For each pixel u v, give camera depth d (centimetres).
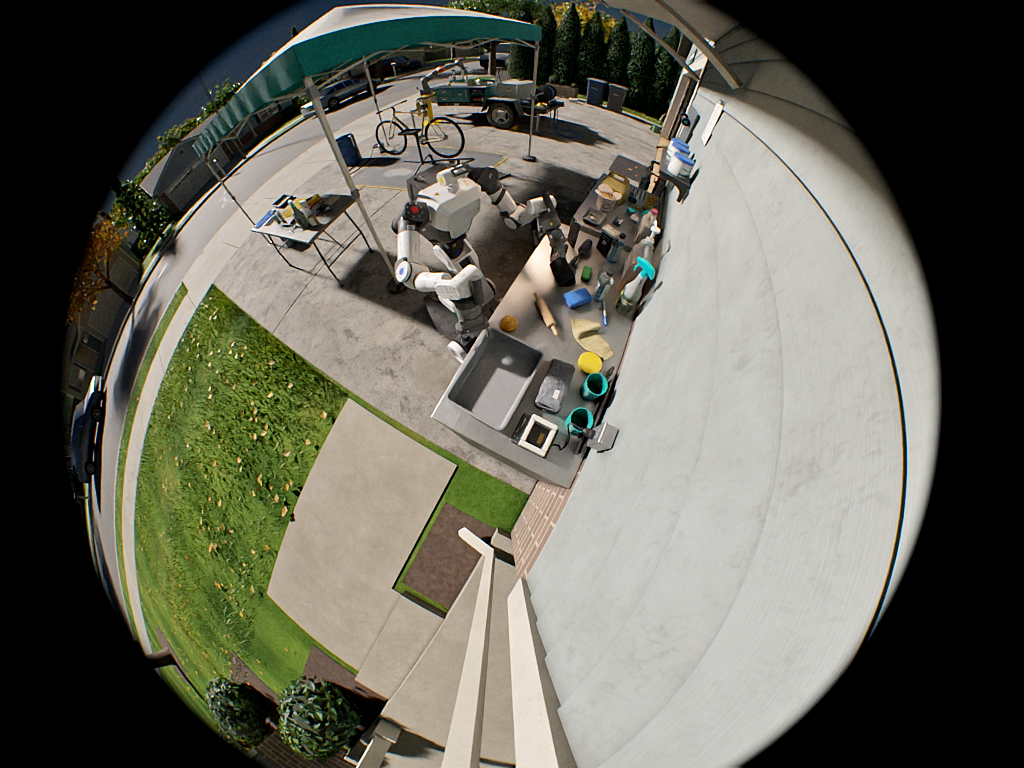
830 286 12.1
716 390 33.5
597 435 75.5
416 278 84.6
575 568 51.3
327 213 159.2
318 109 58.8
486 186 96.6
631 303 103.5
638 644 20.3
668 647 16.3
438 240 120.6
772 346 23.0
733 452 25.0
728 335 34.4
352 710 93.0
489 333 104.5
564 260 106.1
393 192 271.7
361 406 188.0
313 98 50.9
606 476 66.4
